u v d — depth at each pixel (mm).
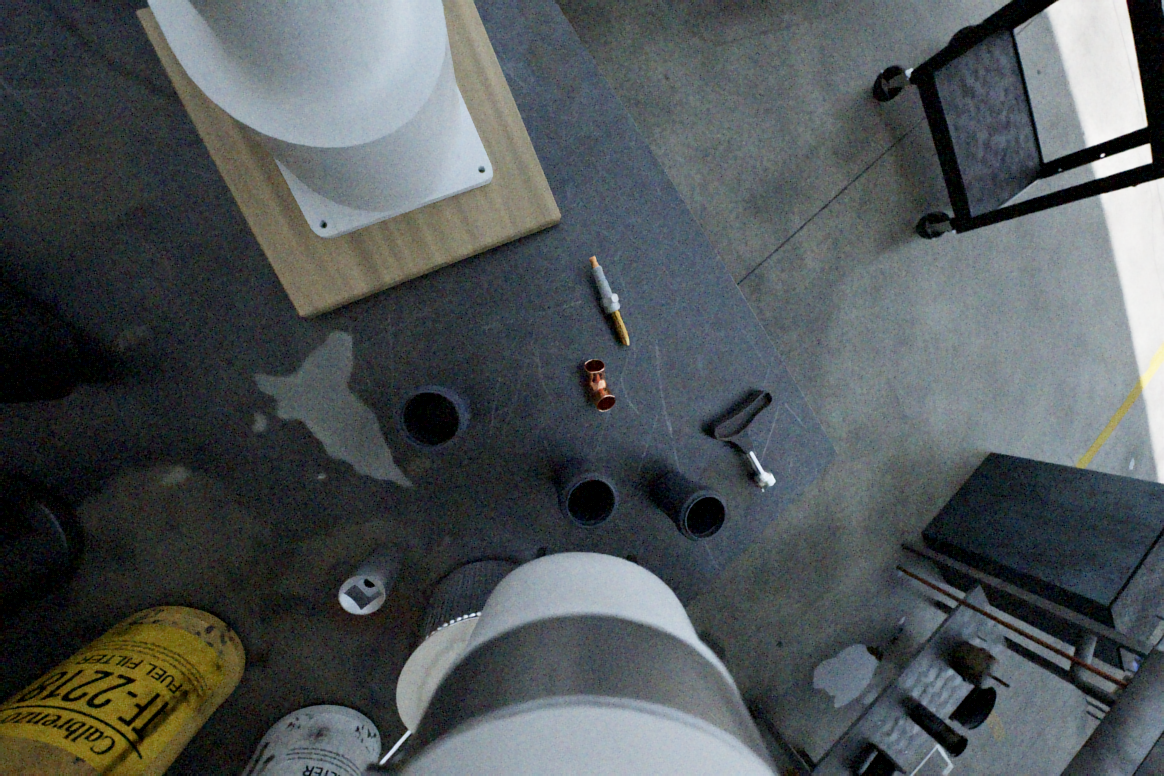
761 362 326
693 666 62
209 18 116
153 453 222
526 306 268
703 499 300
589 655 58
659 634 67
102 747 157
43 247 194
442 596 249
